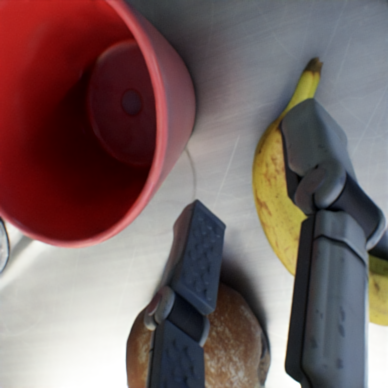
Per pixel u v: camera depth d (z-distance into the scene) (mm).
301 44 222
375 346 250
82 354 326
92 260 301
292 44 223
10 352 352
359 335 66
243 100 238
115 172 253
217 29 233
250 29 228
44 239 185
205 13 233
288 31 222
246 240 259
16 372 356
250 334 241
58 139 237
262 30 226
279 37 224
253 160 228
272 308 265
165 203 271
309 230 78
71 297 315
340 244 74
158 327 106
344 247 74
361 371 63
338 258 72
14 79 205
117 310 305
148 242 282
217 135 248
